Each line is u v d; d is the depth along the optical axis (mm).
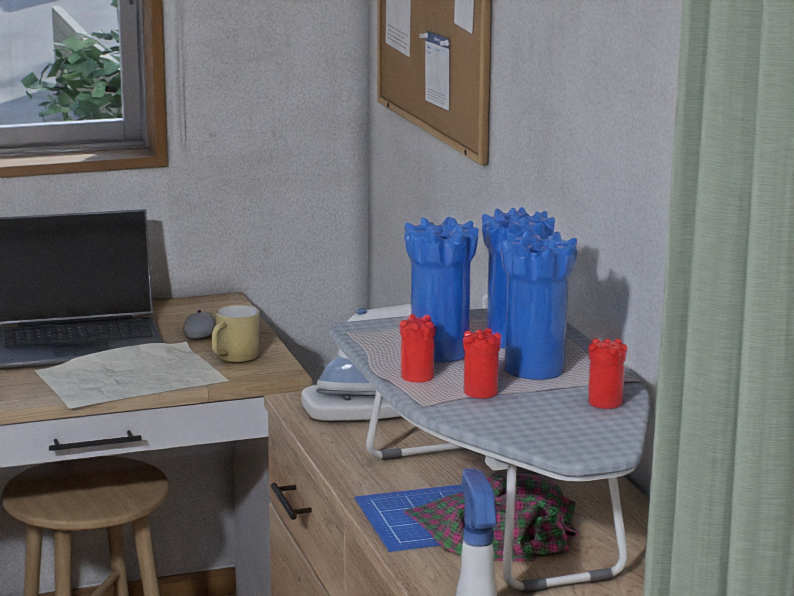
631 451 2048
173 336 3322
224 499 3740
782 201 1573
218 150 3509
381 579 2248
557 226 2683
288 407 2744
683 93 1692
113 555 3441
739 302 1665
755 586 1690
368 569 2304
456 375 2294
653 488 1833
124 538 3693
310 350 3701
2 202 3401
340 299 3689
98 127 3538
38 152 3479
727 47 1600
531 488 2402
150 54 3424
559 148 2648
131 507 3185
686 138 1704
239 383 3076
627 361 2481
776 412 1635
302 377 3108
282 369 3148
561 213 2663
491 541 2009
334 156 3591
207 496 3725
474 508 1969
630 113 2400
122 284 3377
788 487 1658
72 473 3333
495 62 2872
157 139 3452
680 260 1744
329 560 2499
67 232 3350
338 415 2673
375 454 2530
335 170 3600
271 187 3567
